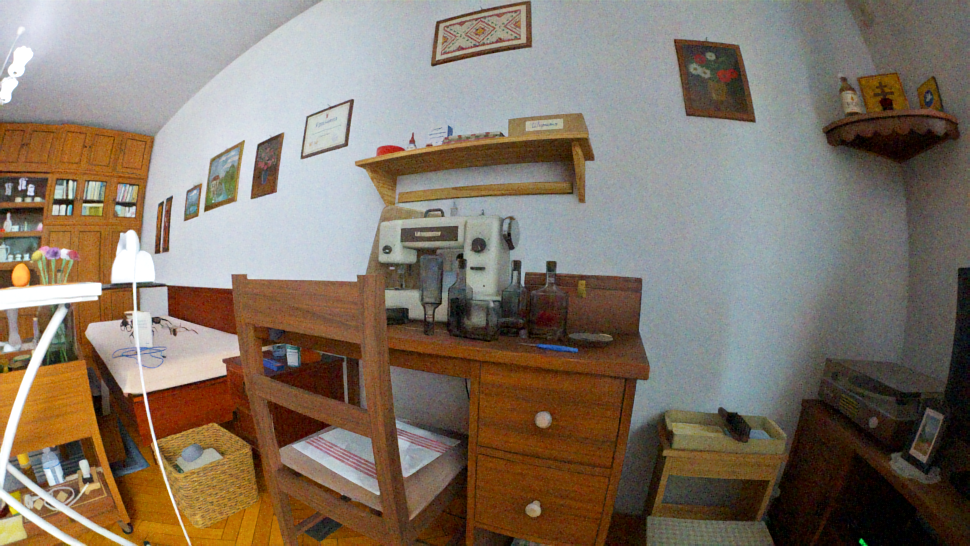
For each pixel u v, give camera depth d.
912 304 0.578
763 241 0.848
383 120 1.320
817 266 0.775
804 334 0.810
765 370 0.872
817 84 0.668
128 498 0.779
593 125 1.017
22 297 0.234
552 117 0.898
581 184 0.990
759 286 0.866
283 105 1.583
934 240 0.438
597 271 1.062
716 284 0.922
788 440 0.840
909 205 0.550
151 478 0.960
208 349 1.324
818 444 0.653
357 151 1.382
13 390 0.308
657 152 0.950
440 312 0.866
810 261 0.785
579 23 0.979
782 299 0.837
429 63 1.219
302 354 1.326
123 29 0.915
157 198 2.519
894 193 0.591
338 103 1.415
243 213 1.759
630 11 0.900
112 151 2.126
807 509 0.609
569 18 0.989
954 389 0.249
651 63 0.910
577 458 0.582
